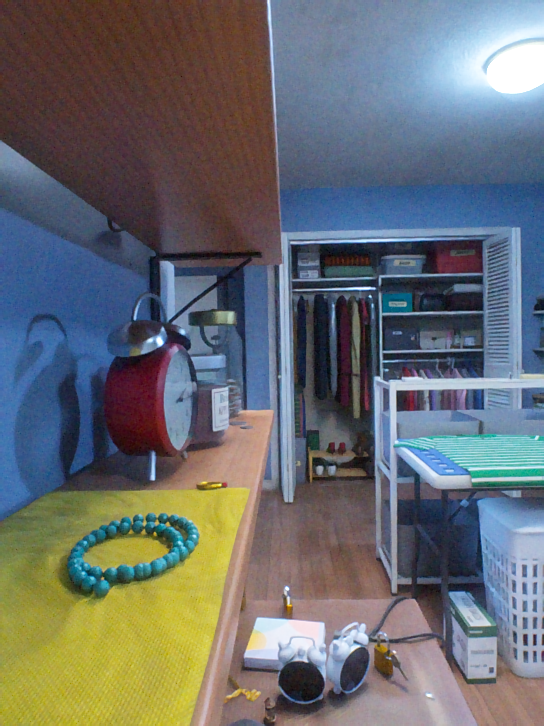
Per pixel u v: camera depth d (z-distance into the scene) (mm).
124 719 129
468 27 1876
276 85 2294
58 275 408
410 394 4099
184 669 150
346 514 3307
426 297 4198
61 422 409
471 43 1980
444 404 4496
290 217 3840
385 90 2356
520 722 1419
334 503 3548
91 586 197
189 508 307
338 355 4274
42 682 144
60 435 406
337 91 2360
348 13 1791
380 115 2618
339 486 3979
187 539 242
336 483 4069
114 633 170
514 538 1576
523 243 3780
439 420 2547
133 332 363
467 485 1528
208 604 190
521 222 3774
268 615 788
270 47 216
